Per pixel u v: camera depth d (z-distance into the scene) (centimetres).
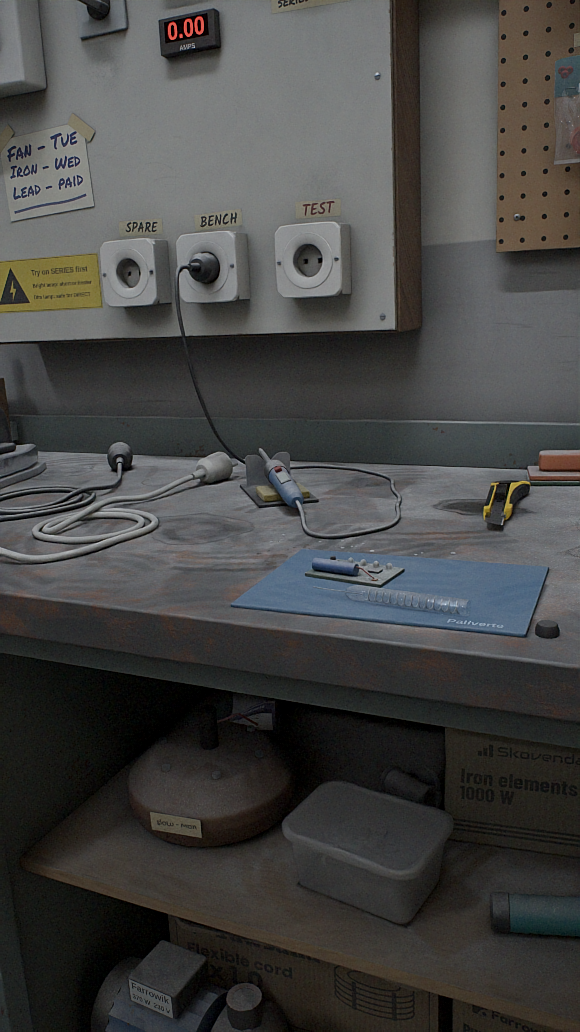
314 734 116.2
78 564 77.6
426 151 106.8
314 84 99.7
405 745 112.2
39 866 91.8
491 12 99.7
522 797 88.4
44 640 70.4
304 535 83.4
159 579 72.2
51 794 97.3
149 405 133.7
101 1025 99.2
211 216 109.3
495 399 111.0
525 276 105.6
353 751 111.4
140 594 68.7
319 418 122.1
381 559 73.6
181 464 123.4
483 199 105.4
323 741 114.3
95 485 105.0
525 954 75.8
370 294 103.3
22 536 88.2
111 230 116.1
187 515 93.5
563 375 106.7
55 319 123.7
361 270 103.0
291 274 102.6
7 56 110.3
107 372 135.5
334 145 100.5
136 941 115.8
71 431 137.1
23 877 93.8
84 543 84.1
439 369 113.1
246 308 110.6
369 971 76.3
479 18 100.4
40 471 122.0
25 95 116.3
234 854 91.7
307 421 119.2
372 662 57.8
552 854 89.1
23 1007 93.5
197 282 108.1
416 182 105.9
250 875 88.2
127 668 71.9
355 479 107.5
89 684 102.6
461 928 79.3
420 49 104.0
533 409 109.3
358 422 116.1
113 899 110.1
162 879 88.3
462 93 103.3
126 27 107.2
